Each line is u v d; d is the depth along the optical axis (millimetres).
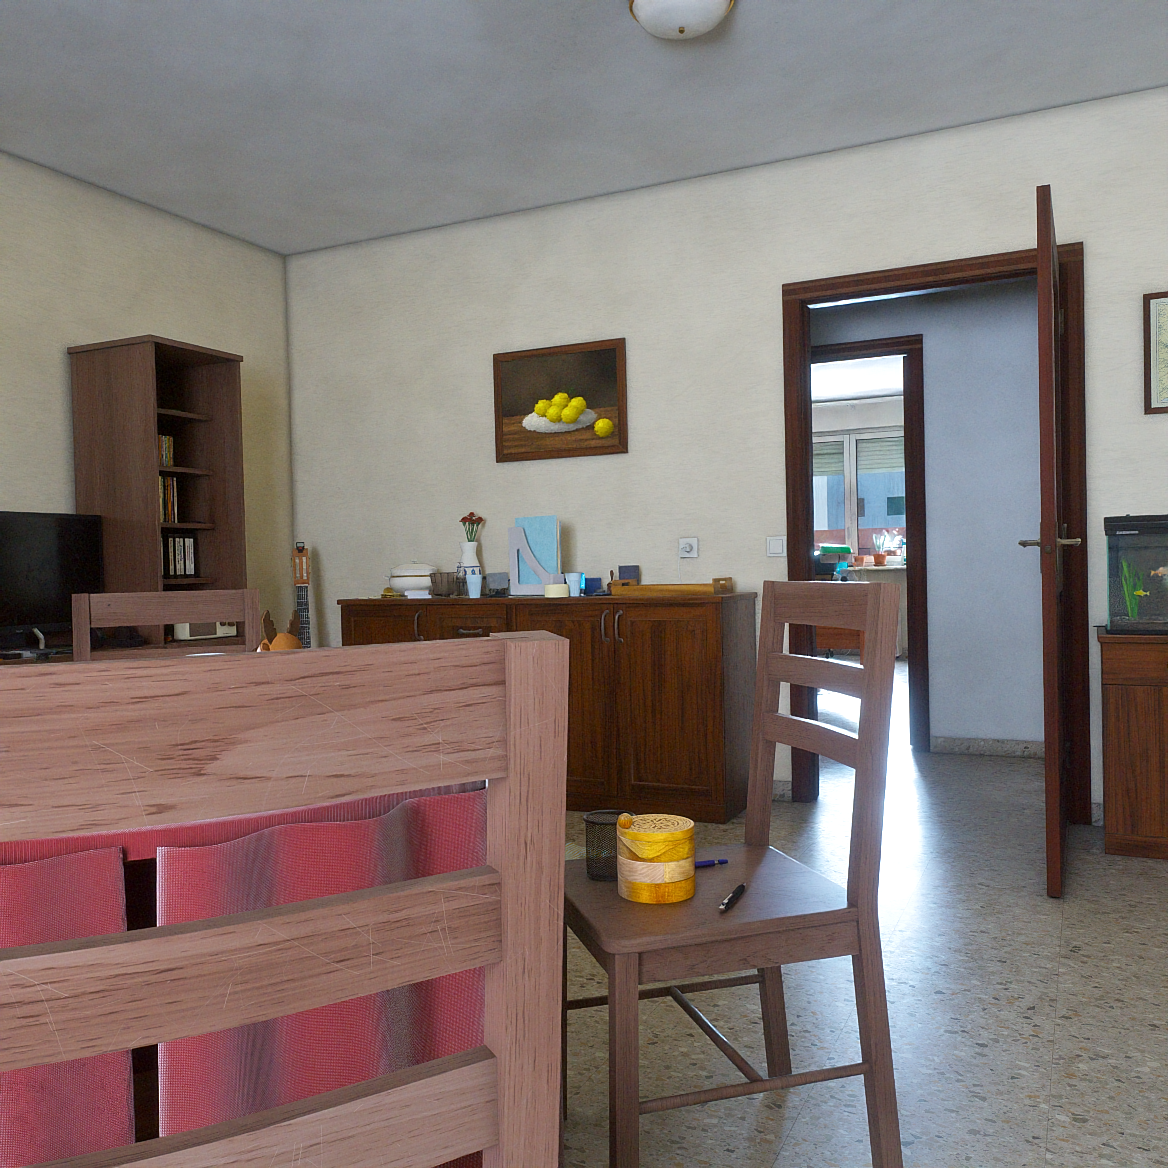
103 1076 988
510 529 4440
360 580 5221
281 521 5318
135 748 480
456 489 4962
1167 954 2577
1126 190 3719
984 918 2859
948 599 5252
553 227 4702
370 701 534
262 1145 534
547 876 591
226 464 4458
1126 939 2682
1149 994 2347
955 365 5207
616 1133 1488
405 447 5082
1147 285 3699
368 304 5153
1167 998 2324
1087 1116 1846
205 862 987
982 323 5148
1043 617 2996
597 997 1892
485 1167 628
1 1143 944
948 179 3974
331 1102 559
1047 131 3823
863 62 3424
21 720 463
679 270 4449
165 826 1020
